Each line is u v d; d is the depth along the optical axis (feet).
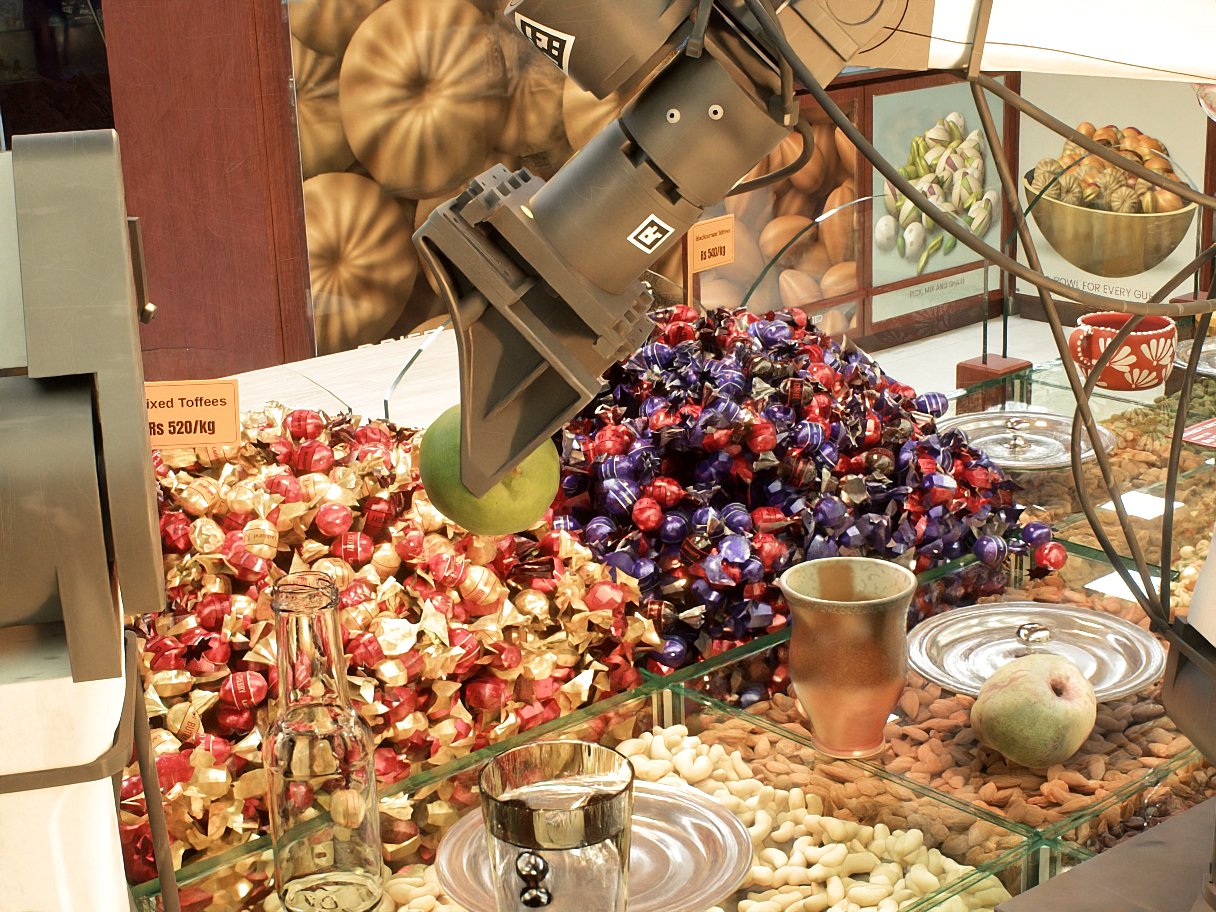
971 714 4.185
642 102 2.684
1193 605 3.112
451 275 2.697
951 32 2.621
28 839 1.655
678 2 2.593
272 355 10.163
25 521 1.510
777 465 5.030
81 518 1.519
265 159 9.846
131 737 1.675
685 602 4.843
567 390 2.728
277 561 4.521
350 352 9.765
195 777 3.847
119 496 1.522
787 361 5.239
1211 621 3.046
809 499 5.073
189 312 10.731
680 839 3.928
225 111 9.972
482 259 2.639
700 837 3.914
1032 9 2.650
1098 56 2.686
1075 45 2.677
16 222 1.684
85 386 1.564
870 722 4.133
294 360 10.202
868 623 4.032
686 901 3.631
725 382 5.165
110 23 10.676
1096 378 3.127
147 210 10.833
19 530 1.510
